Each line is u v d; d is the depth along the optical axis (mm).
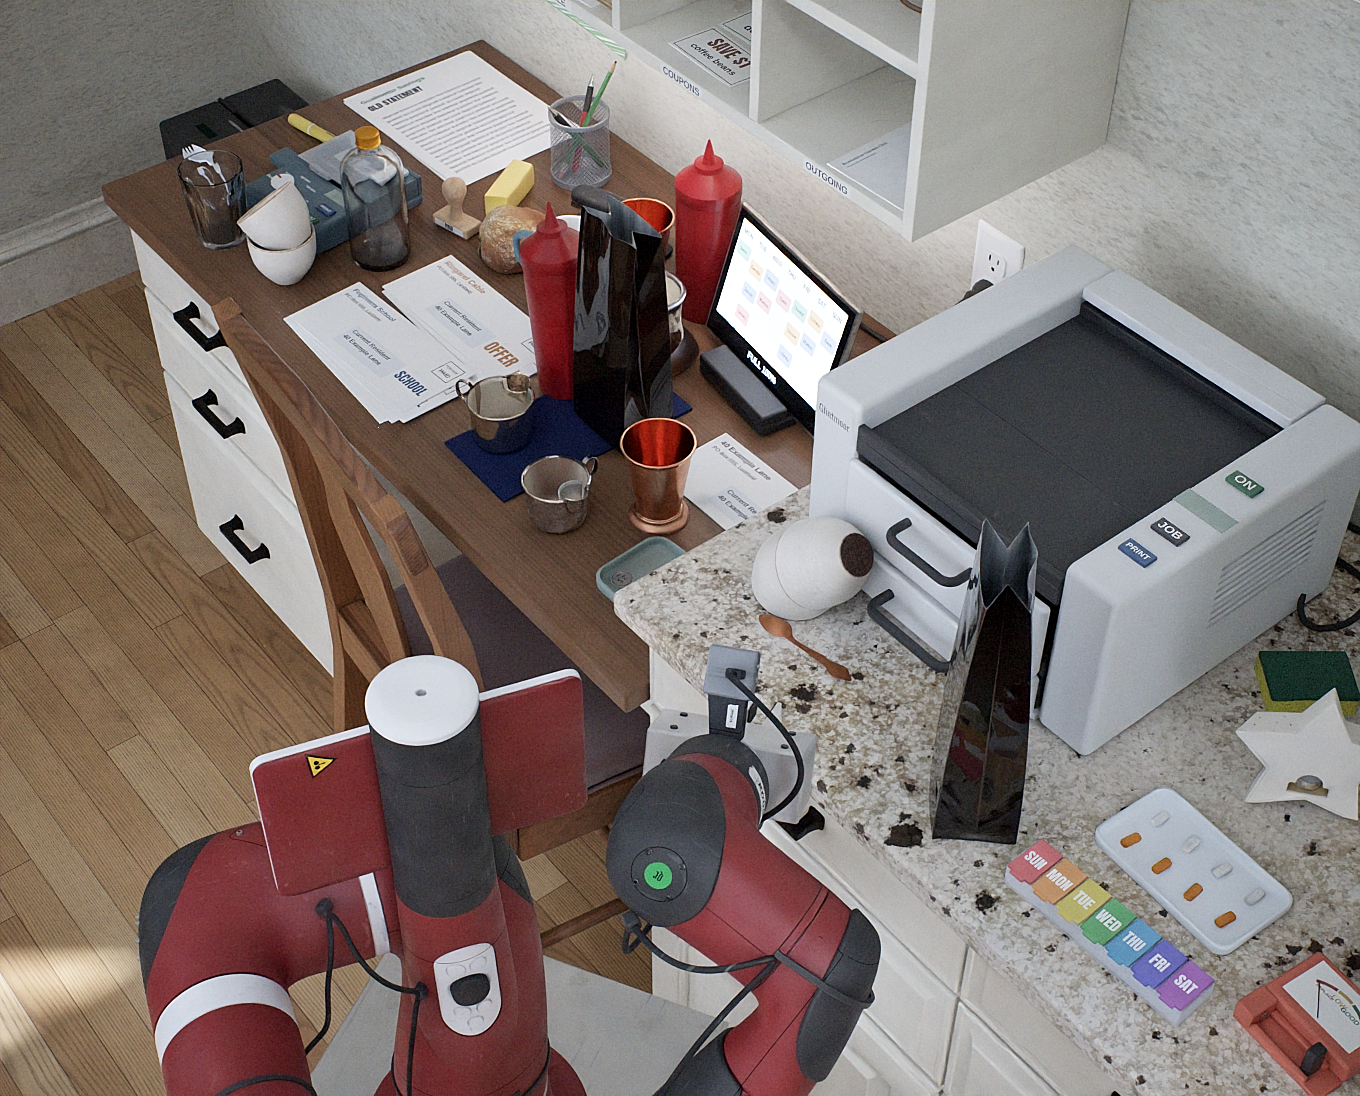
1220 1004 1559
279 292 2484
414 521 2724
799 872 1305
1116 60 1935
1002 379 1849
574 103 2806
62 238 3637
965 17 1747
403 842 1493
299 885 1544
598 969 2662
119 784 2887
